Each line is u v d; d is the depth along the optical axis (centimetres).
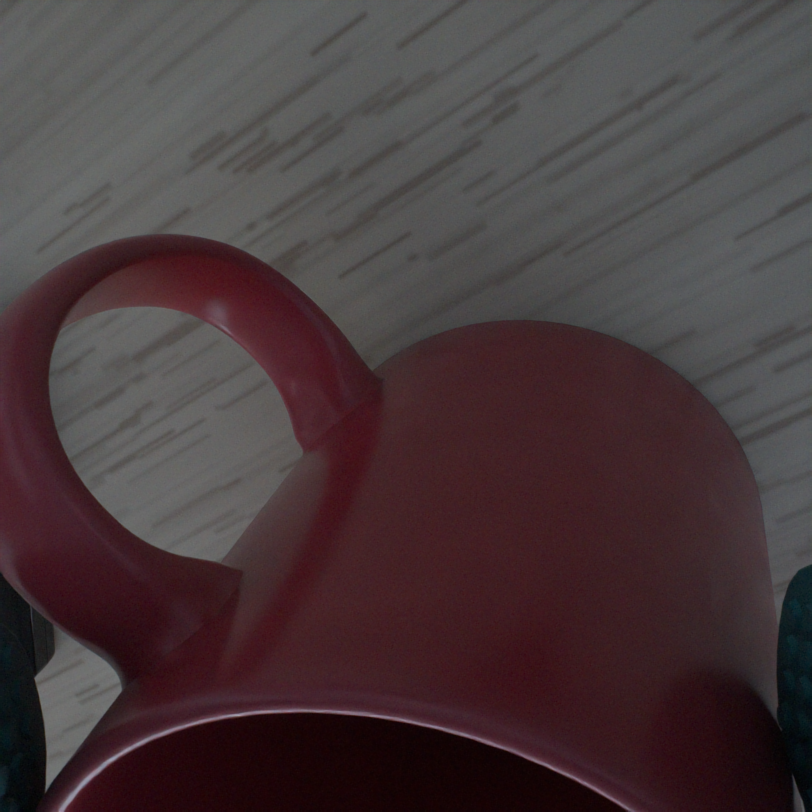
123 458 19.7
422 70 15.2
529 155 15.4
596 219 15.6
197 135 16.4
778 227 15.1
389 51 15.2
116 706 9.8
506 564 9.9
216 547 20.1
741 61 14.2
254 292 15.4
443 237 16.3
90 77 16.4
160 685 9.3
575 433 12.8
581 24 14.5
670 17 14.2
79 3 15.9
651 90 14.6
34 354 10.5
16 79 16.7
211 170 16.7
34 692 10.7
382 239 16.5
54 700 23.1
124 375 18.8
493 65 15.0
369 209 16.4
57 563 9.9
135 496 20.0
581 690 8.6
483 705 8.1
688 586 11.0
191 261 14.2
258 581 10.4
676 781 8.3
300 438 15.7
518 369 14.5
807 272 15.3
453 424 12.8
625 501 11.7
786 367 16.0
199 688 8.8
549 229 15.9
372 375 15.7
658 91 14.6
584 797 17.2
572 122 15.1
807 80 14.1
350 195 16.3
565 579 9.9
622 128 15.0
